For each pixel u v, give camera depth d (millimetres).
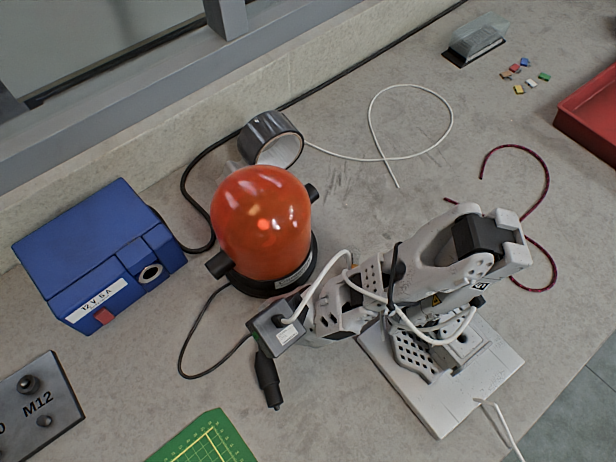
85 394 519
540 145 705
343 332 435
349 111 748
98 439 494
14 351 546
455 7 885
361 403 510
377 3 737
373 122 735
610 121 726
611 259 601
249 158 624
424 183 669
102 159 581
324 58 745
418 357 503
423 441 489
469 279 332
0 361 539
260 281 542
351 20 723
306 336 477
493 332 534
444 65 805
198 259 608
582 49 823
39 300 580
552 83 777
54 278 503
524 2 899
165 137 629
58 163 563
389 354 522
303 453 484
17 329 560
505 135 717
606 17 871
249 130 616
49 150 542
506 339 546
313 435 493
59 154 555
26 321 565
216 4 570
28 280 595
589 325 554
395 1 766
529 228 627
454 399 495
